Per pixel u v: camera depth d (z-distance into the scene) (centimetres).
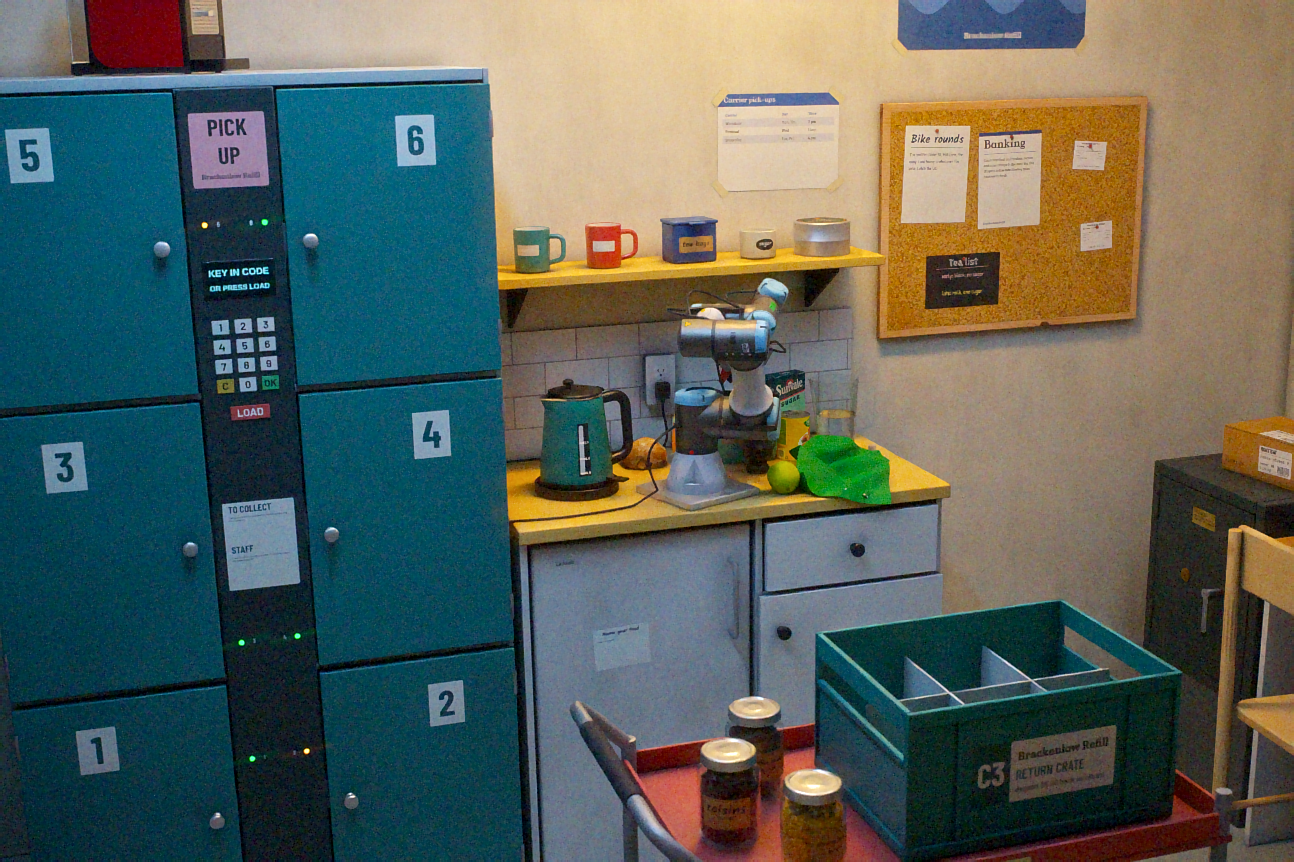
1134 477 408.8
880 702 200.5
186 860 299.4
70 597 281.7
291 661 296.9
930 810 197.4
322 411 287.4
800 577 325.3
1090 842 196.7
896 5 359.4
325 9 322.5
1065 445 400.2
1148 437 407.3
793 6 352.1
